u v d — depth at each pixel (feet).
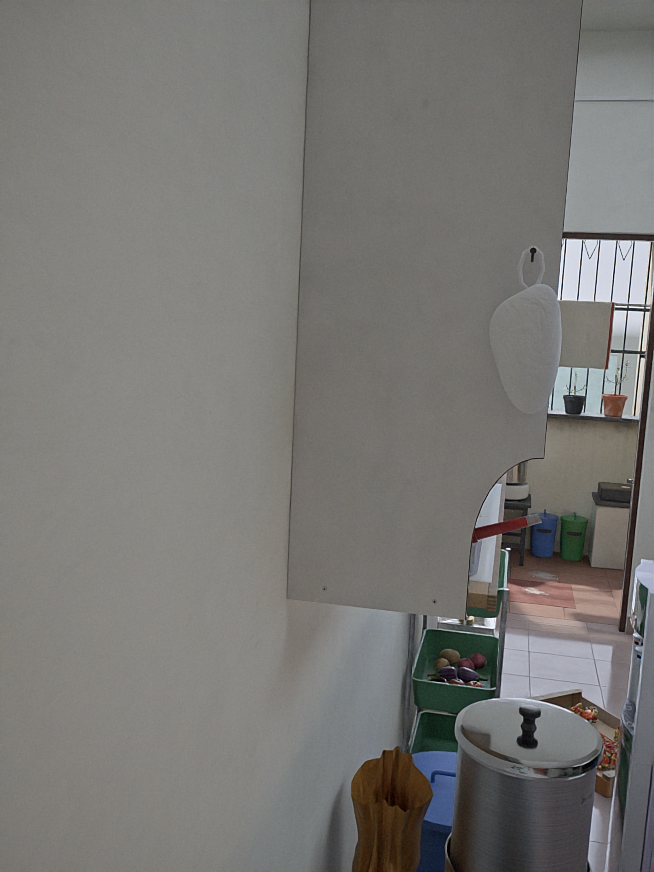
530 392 3.249
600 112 13.951
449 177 3.345
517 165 3.285
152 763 2.374
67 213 1.710
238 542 2.995
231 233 2.678
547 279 3.318
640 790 7.440
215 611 2.807
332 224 3.467
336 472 3.607
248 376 2.961
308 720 4.400
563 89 3.213
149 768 2.355
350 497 3.608
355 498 3.604
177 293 2.292
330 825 5.291
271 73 2.955
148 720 2.322
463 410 3.457
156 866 2.463
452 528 3.533
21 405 1.602
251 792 3.420
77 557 1.860
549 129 3.243
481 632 11.821
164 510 2.318
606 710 11.614
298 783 4.279
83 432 1.844
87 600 1.921
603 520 18.739
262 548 3.304
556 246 3.295
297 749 4.197
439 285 3.410
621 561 18.777
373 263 3.454
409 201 3.390
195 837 2.784
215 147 2.485
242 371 2.892
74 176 1.725
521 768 4.691
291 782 4.122
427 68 3.307
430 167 3.355
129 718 2.197
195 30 2.276
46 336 1.669
